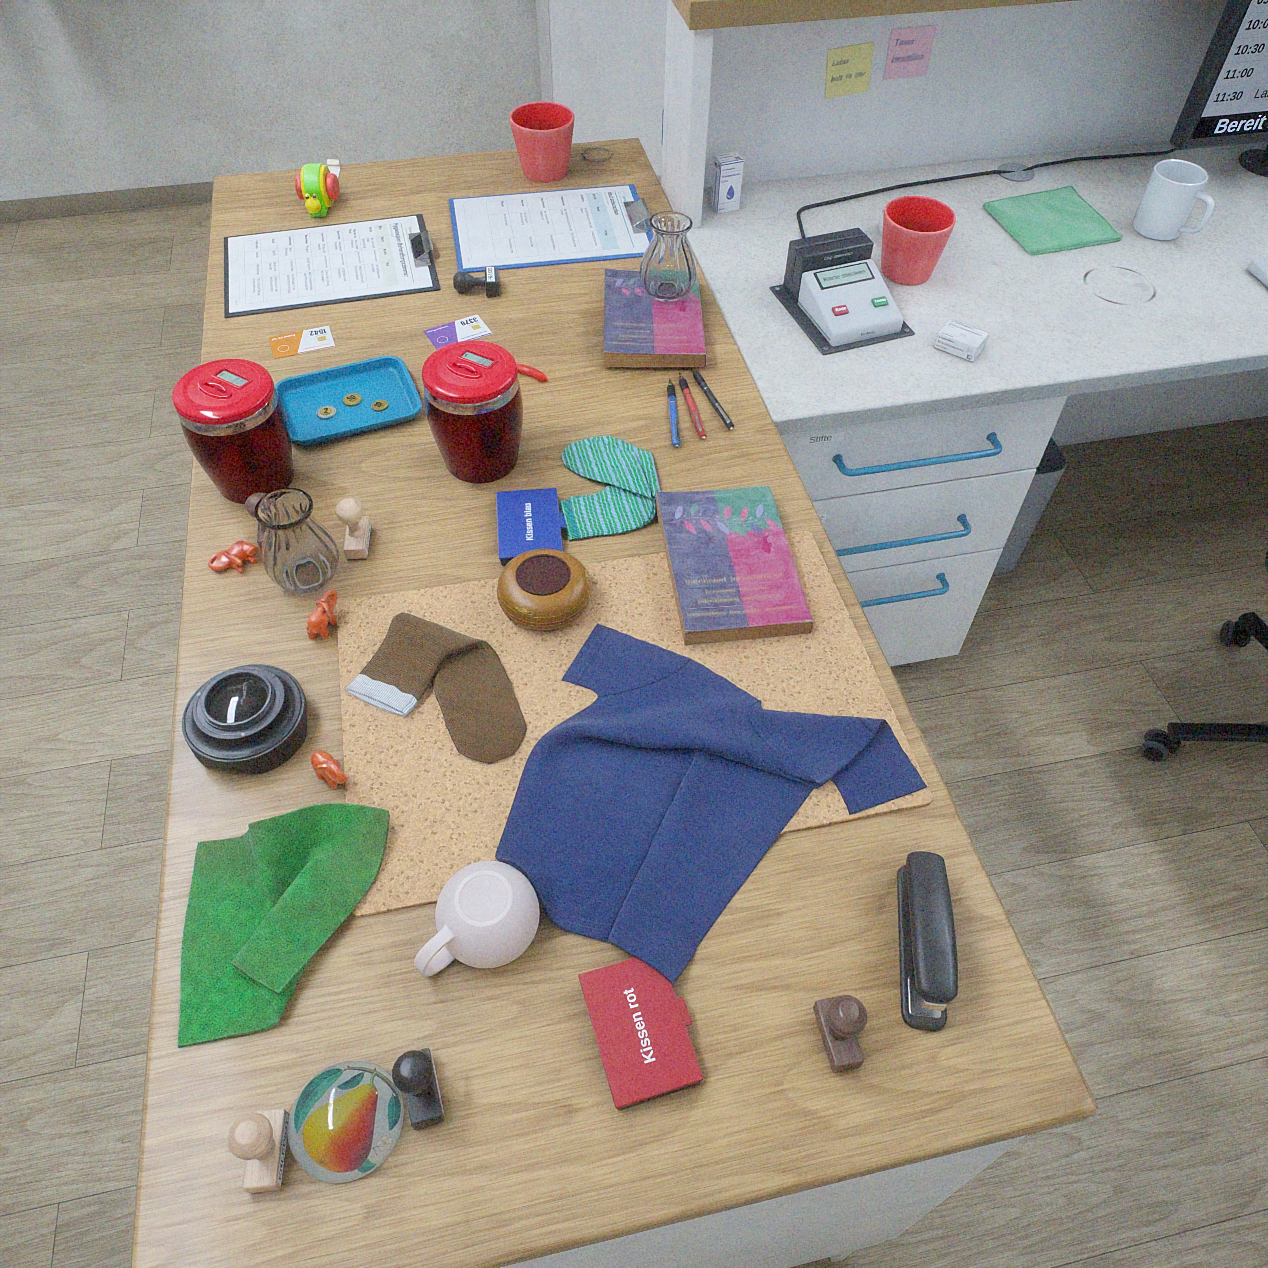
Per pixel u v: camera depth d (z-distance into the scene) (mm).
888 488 1538
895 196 1730
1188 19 1703
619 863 940
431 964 877
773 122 1684
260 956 863
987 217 1690
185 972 873
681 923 907
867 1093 823
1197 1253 1396
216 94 2909
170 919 908
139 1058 1541
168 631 2063
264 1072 827
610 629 1116
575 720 1034
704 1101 817
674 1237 904
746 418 1355
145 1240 752
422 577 1169
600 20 2730
